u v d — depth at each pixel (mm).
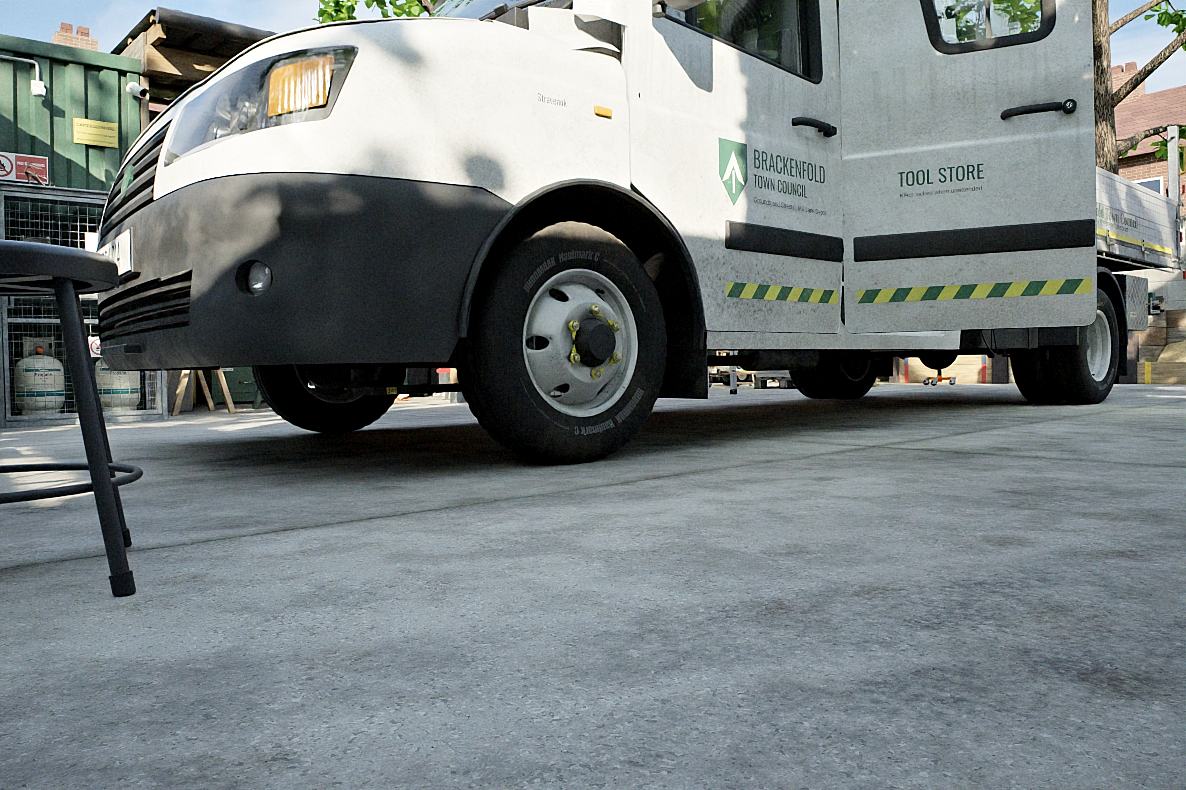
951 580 1038
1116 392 6416
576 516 1549
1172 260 5703
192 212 1930
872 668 746
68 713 669
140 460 2695
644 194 2430
